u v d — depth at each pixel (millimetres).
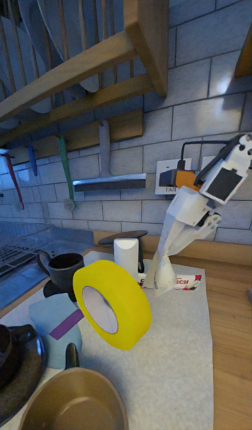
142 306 180
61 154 491
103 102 358
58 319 291
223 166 151
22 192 749
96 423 154
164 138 389
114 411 153
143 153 429
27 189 722
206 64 287
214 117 323
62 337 253
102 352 232
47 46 253
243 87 277
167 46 287
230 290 330
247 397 163
